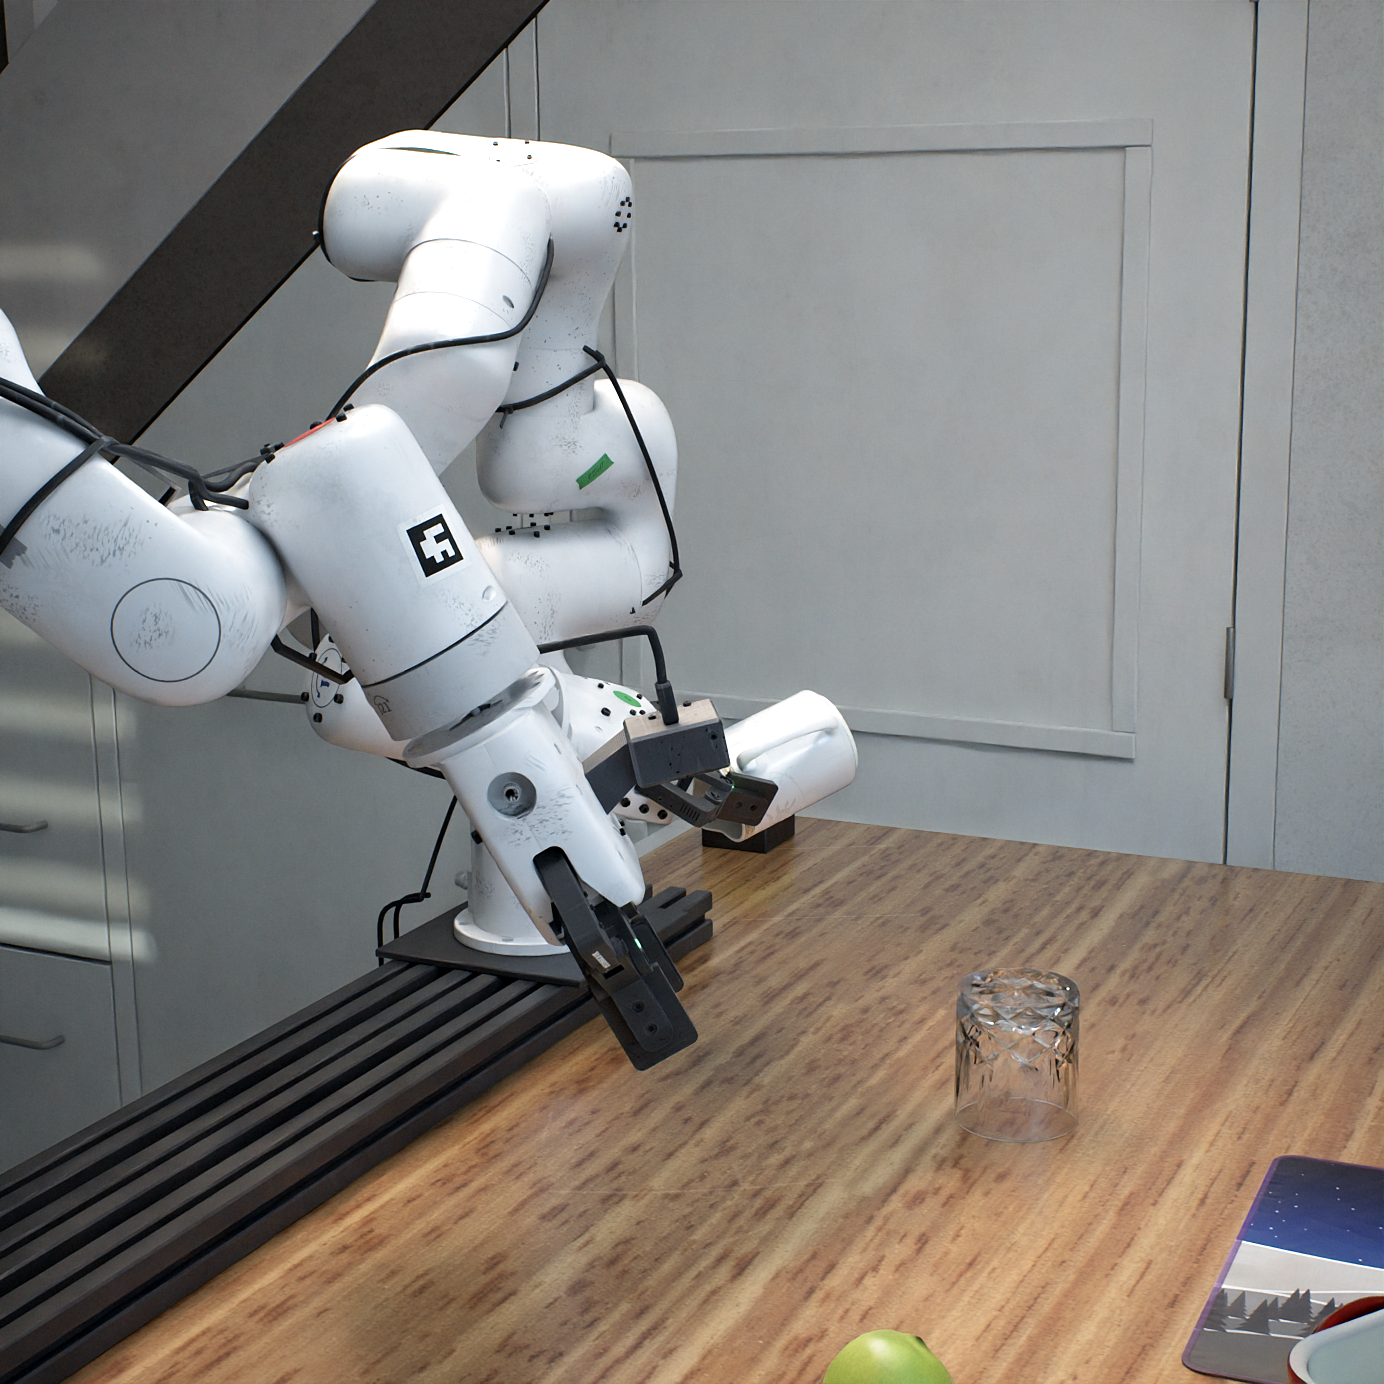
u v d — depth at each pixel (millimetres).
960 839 2186
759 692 2475
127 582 909
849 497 2382
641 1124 1534
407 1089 1498
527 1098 1581
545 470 1662
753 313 2389
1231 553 2214
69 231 2772
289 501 956
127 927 2955
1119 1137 1501
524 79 2455
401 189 1452
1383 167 2082
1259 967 1820
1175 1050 1649
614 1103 1570
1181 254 2179
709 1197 1422
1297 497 2176
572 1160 1479
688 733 1005
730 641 2478
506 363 1424
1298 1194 1409
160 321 2742
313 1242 1369
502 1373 1214
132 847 2923
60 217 2774
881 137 2280
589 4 2402
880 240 2311
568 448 1664
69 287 2789
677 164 2394
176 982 2935
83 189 2749
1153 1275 1312
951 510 2334
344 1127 1436
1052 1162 1465
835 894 2023
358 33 2540
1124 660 2276
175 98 2663
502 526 2579
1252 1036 1674
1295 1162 1455
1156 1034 1681
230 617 920
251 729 2798
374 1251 1356
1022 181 2233
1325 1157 1466
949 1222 1382
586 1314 1277
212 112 2644
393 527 960
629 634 1013
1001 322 2271
